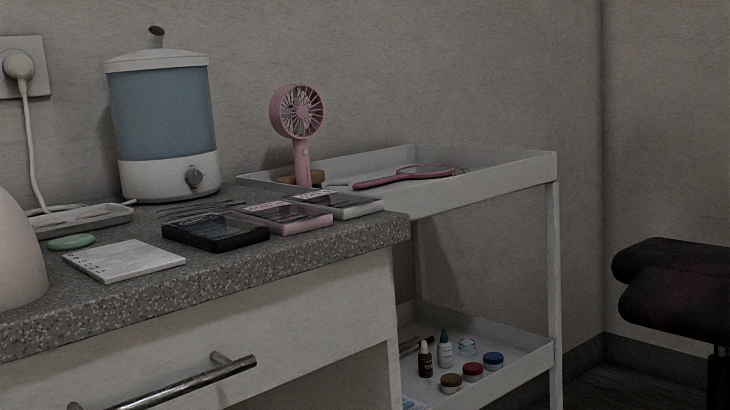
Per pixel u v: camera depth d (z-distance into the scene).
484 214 1.609
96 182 1.010
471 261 1.596
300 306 0.678
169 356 0.591
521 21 1.626
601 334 2.028
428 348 1.163
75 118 0.981
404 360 1.242
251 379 0.649
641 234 1.881
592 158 1.894
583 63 1.816
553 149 1.766
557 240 1.140
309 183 1.119
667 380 1.901
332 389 0.898
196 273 0.581
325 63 1.262
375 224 0.710
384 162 1.333
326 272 0.695
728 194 1.679
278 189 1.018
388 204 0.878
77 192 0.994
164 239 0.710
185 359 0.601
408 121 1.416
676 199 1.785
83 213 0.818
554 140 1.765
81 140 0.990
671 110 1.751
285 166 1.228
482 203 1.600
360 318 0.733
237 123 1.155
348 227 0.700
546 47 1.701
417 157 1.374
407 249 1.453
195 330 0.605
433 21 1.433
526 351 1.223
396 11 1.363
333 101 1.283
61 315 0.511
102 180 1.016
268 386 0.663
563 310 1.877
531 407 1.819
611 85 1.867
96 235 0.754
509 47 1.606
